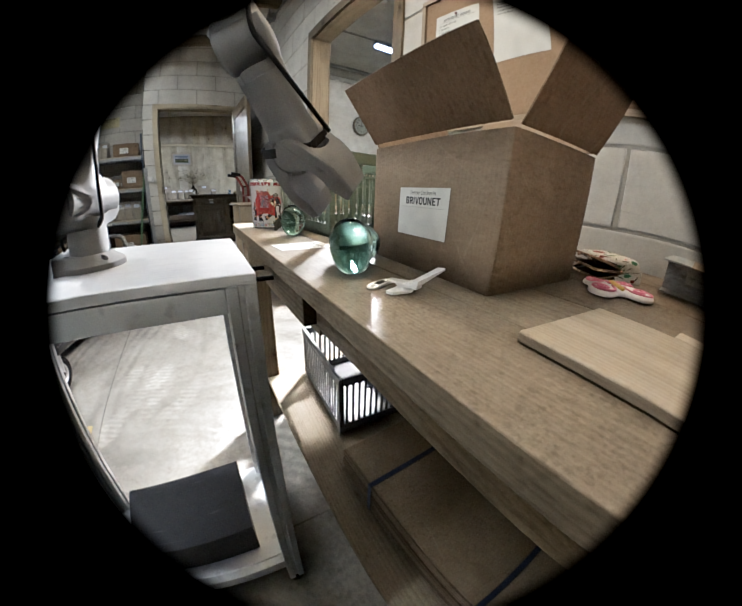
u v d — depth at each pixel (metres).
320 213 0.448
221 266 0.396
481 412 0.163
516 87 0.742
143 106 2.978
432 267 0.442
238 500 0.656
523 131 0.296
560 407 0.167
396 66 0.340
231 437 1.141
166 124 6.831
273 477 0.516
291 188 0.406
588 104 0.297
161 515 0.580
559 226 0.395
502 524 0.569
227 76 3.383
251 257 0.956
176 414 1.227
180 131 7.088
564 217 0.395
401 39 1.069
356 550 0.594
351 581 0.685
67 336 0.273
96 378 1.384
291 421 0.970
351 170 0.407
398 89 0.371
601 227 0.651
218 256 0.455
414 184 0.449
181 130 7.093
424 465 0.721
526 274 0.389
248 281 0.371
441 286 0.393
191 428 1.161
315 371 1.097
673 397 0.152
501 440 0.149
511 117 0.285
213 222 5.260
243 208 2.358
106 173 3.532
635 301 0.375
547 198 0.358
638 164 0.547
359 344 0.278
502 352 0.229
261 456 0.476
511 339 0.251
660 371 0.182
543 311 0.320
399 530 0.588
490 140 0.318
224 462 1.023
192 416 1.228
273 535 0.668
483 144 0.327
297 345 1.887
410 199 0.462
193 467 0.983
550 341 0.224
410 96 0.366
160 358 1.637
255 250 0.678
